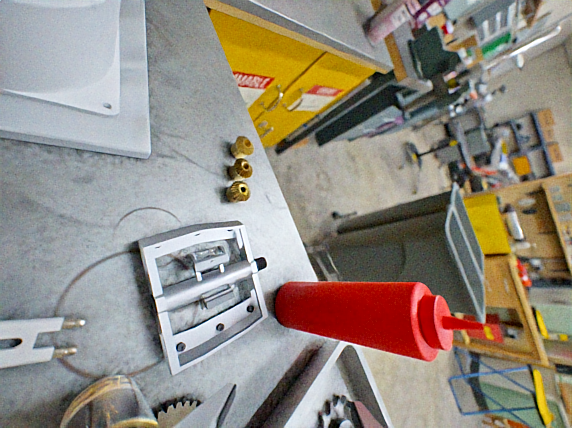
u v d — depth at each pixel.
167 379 0.180
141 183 0.199
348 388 0.310
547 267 2.605
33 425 0.133
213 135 0.259
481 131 4.168
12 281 0.139
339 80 0.868
